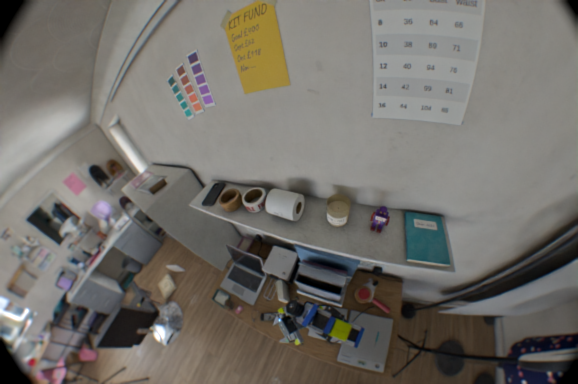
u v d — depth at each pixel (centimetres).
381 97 27.8
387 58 22.0
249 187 70.8
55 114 39.4
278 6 21.0
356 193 50.0
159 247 222.0
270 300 89.0
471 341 66.2
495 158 22.3
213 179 82.7
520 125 15.1
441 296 87.5
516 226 27.3
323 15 20.4
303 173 53.0
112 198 167.8
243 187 71.7
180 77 41.0
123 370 73.0
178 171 84.3
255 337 119.9
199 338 118.7
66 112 49.6
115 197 172.4
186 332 122.9
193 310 143.4
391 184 41.9
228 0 21.4
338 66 26.9
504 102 15.1
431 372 63.4
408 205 44.2
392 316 67.3
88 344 80.3
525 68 9.1
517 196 22.9
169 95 48.9
